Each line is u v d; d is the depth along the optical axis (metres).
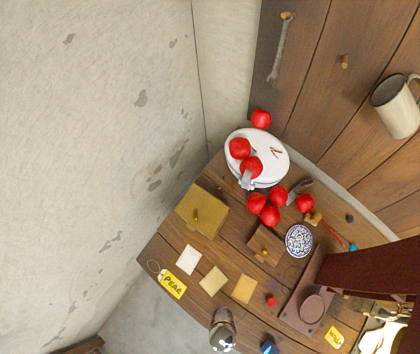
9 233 0.210
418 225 0.305
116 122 0.444
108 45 0.294
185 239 0.521
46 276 0.366
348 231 0.512
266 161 0.486
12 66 0.123
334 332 0.369
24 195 0.244
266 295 0.447
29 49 0.140
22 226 0.252
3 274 0.185
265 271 0.483
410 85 0.171
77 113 0.317
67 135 0.316
